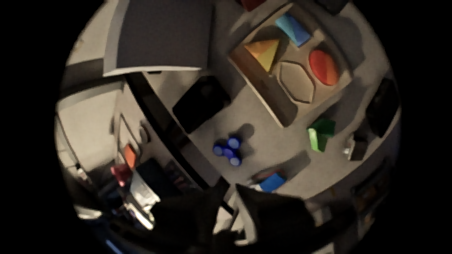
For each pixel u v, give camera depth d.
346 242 0.525
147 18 0.088
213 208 0.086
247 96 0.238
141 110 0.383
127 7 0.055
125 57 0.087
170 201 0.057
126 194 1.287
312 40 0.144
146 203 0.460
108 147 0.666
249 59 0.205
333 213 1.118
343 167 0.197
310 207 1.238
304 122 0.212
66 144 0.187
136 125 0.426
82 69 0.177
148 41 0.106
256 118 0.246
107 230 1.888
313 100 0.183
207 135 0.302
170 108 0.321
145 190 0.376
